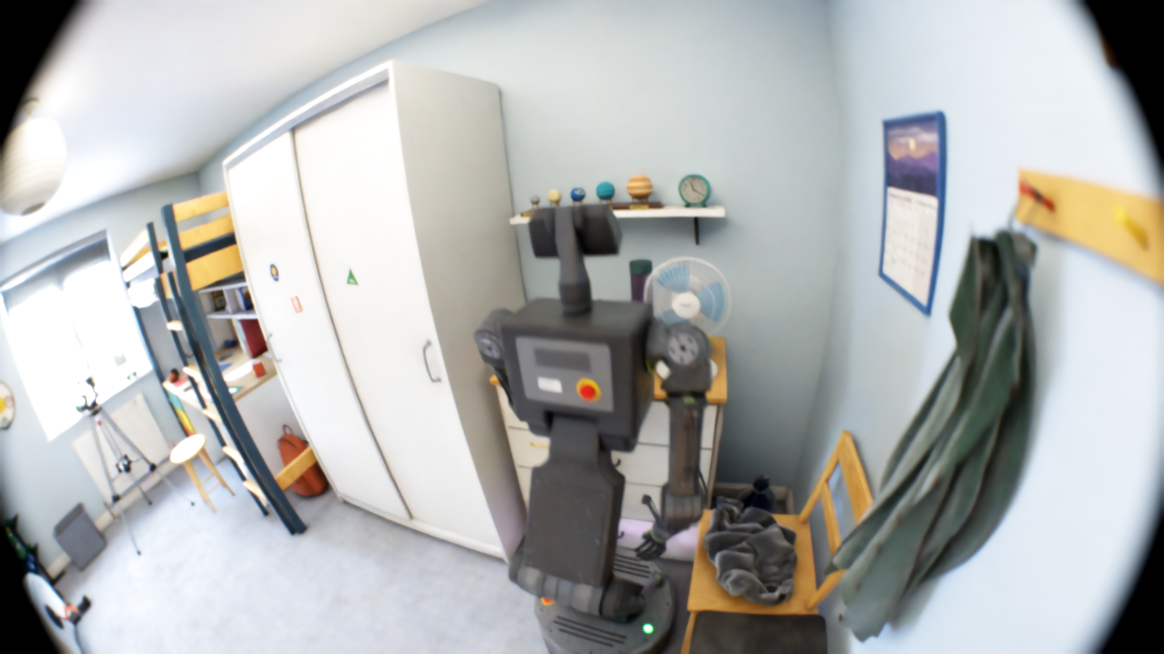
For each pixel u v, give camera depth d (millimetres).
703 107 1222
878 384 887
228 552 1530
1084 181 159
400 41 1396
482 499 1474
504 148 1482
